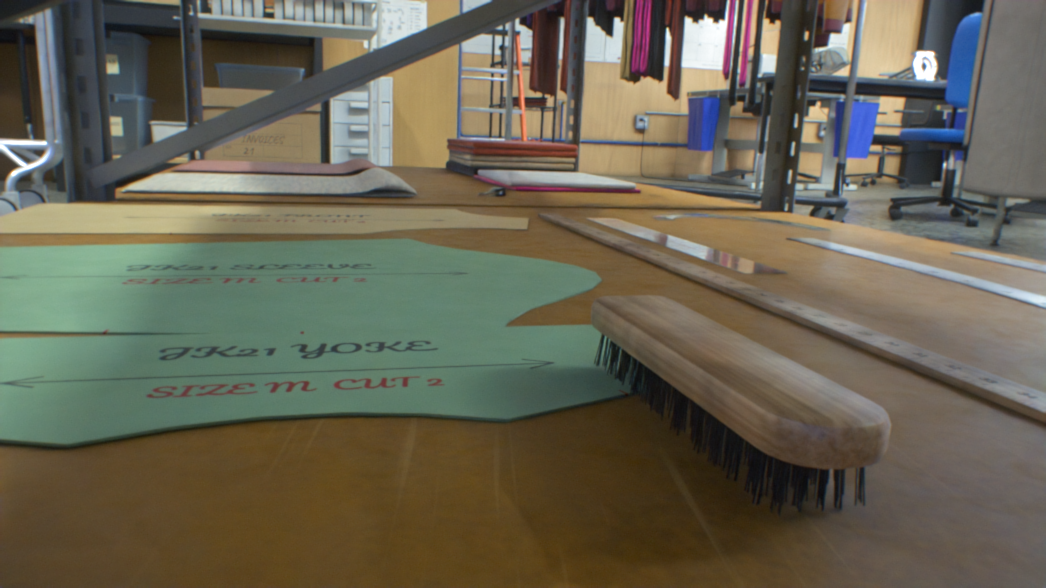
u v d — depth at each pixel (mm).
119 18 3582
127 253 736
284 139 2693
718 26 7049
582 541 257
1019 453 348
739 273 780
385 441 331
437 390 391
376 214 1135
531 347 474
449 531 260
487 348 467
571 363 446
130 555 238
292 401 366
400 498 281
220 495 278
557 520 270
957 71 3779
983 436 367
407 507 275
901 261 897
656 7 3180
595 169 7044
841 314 614
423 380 405
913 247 1037
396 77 4540
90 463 299
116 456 306
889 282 766
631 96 6983
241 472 296
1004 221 4079
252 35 3908
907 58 7656
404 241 886
